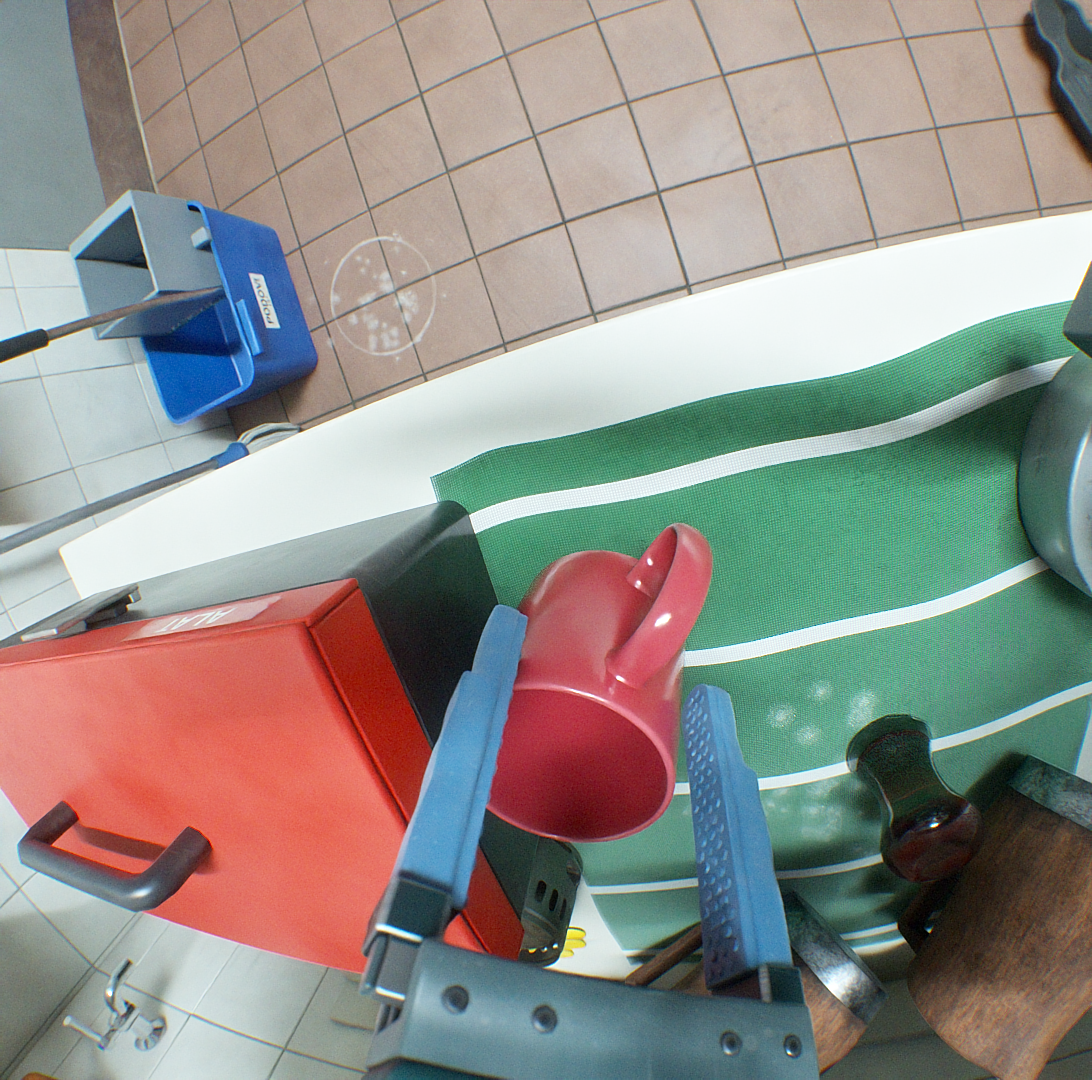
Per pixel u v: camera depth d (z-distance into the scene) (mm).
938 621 273
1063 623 255
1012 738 287
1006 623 264
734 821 133
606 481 286
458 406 289
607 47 886
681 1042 72
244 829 202
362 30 942
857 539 269
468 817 107
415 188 1062
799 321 240
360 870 192
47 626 223
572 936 426
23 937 557
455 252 1098
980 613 266
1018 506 242
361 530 284
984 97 751
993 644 270
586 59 901
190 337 1154
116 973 517
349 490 320
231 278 964
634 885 394
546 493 295
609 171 980
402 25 928
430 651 226
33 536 703
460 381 284
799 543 276
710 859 131
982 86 743
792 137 882
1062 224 189
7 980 501
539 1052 65
